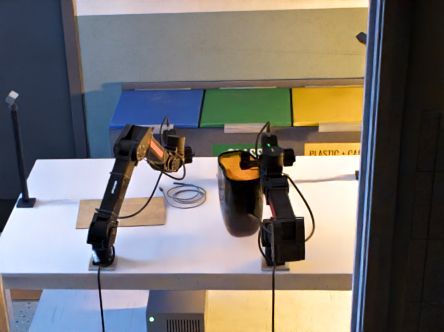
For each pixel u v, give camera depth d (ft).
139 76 13.516
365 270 6.644
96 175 11.698
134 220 10.591
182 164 10.721
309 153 12.337
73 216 10.794
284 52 13.092
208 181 11.354
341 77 13.173
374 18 5.922
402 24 5.733
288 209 8.715
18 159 10.818
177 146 10.625
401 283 6.686
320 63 13.109
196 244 10.061
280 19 12.870
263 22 12.918
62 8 13.120
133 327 11.558
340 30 12.848
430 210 6.361
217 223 10.433
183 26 13.077
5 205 15.223
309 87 13.169
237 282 9.603
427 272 6.592
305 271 9.454
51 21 13.610
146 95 13.303
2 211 15.285
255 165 9.686
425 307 6.734
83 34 13.304
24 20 13.650
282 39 13.004
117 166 9.740
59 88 14.110
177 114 12.619
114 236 9.663
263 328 11.365
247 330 11.351
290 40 12.998
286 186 9.051
